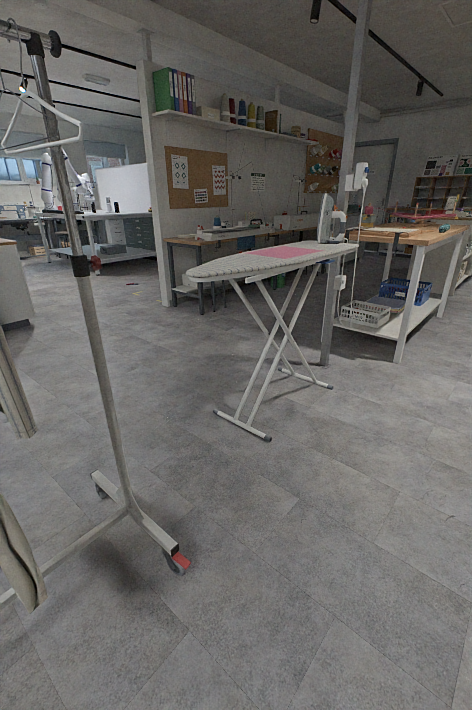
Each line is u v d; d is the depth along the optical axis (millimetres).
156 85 2976
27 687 862
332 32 3305
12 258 3030
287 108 4447
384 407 1984
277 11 2922
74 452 1651
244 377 2323
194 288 3698
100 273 5512
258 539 1227
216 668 894
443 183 6139
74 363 2535
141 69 2923
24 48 3618
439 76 4562
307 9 2894
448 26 3209
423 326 3199
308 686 860
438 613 1008
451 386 2196
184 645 940
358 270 5600
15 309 3158
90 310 882
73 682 870
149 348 2777
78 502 1381
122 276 5295
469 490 1425
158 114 3019
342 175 1945
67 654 923
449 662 903
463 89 5138
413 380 2270
